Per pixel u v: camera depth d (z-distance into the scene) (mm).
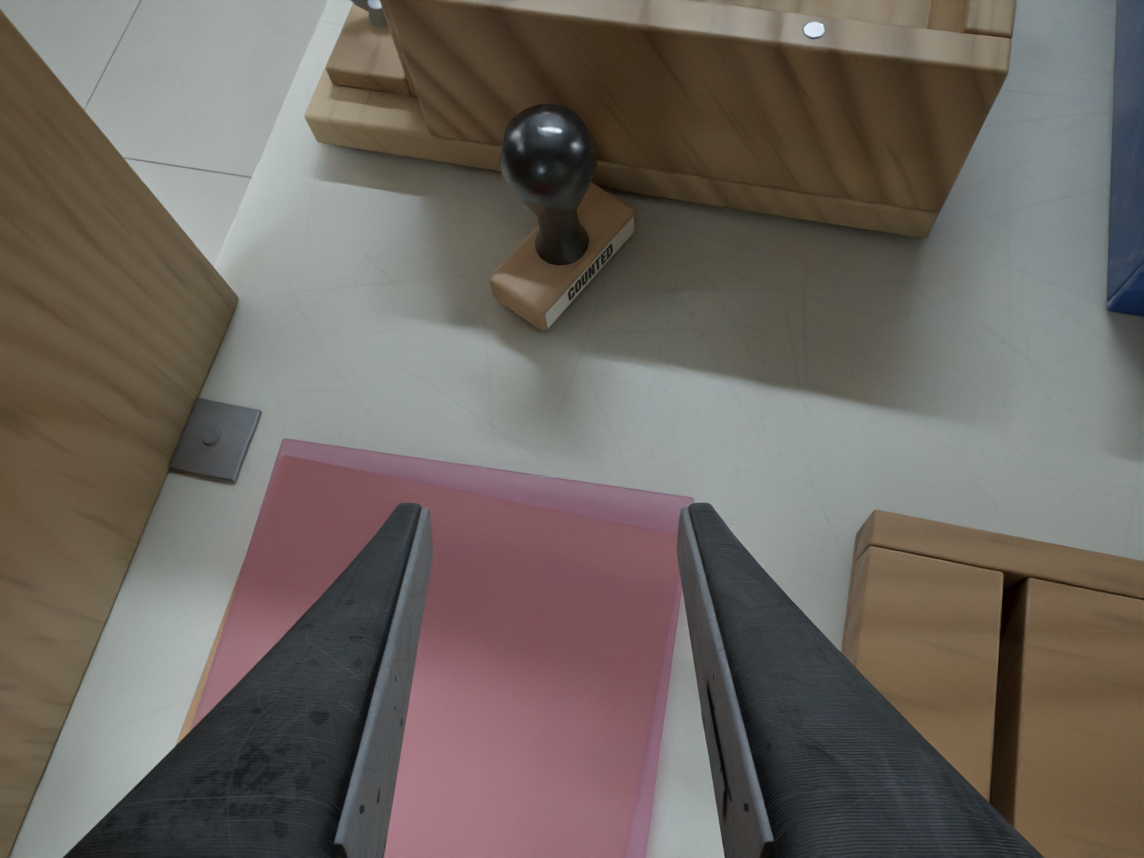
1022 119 308
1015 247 290
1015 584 238
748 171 281
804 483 267
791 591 256
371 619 110
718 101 256
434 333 296
